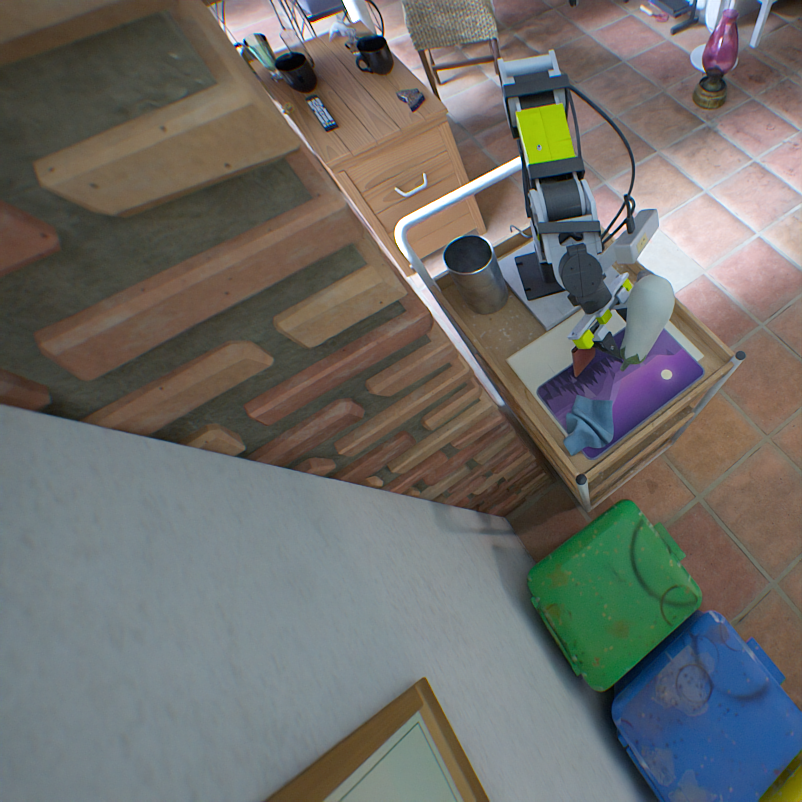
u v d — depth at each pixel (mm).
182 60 179
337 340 356
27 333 217
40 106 164
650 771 699
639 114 2271
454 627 518
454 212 1751
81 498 221
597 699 916
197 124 187
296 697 257
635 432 733
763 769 692
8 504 191
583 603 789
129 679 188
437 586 554
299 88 1382
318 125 1353
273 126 204
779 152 2149
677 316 826
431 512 741
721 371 745
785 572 1377
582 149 2166
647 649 766
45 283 206
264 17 2657
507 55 2485
